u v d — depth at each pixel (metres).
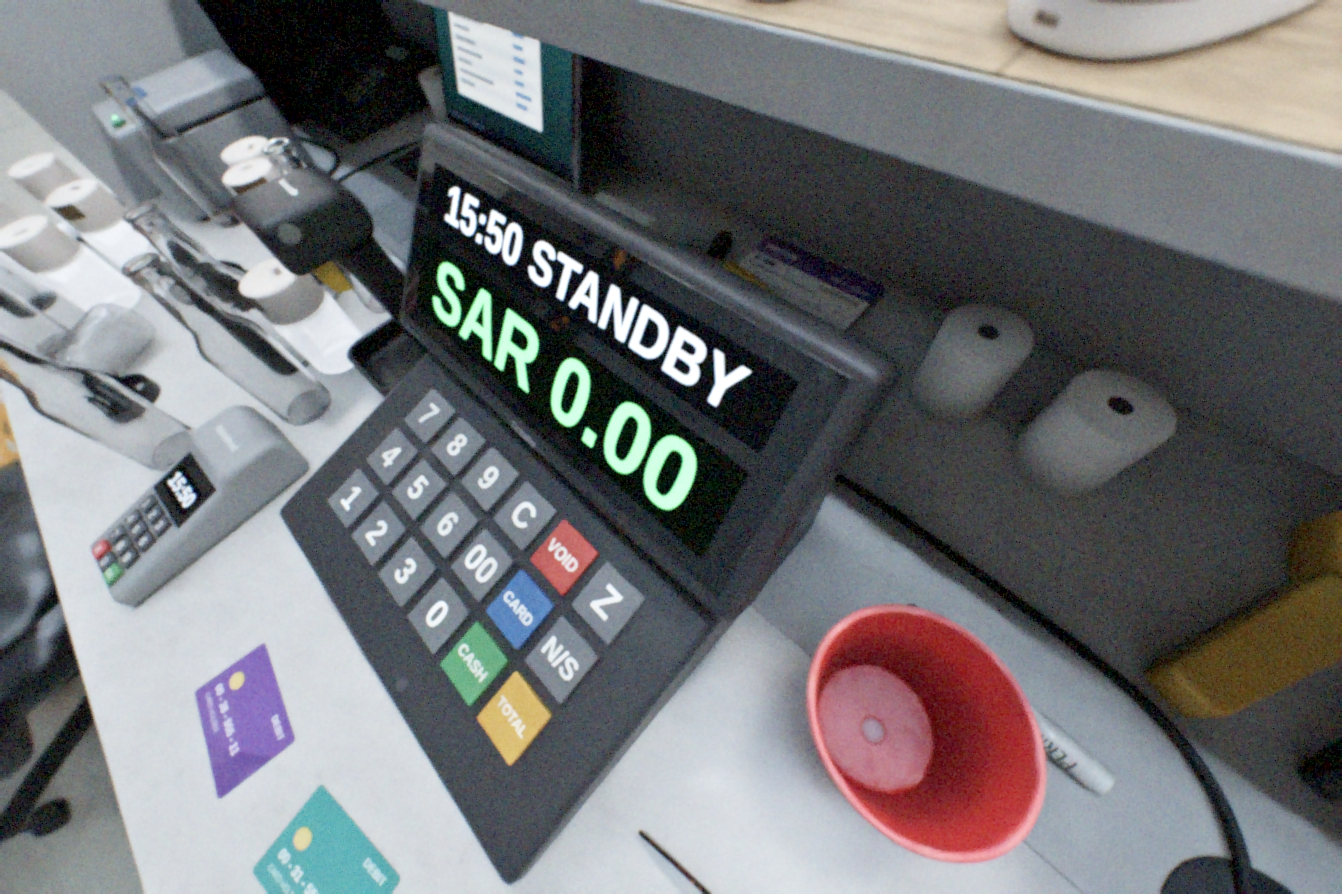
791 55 0.182
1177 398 0.418
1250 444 0.397
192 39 0.737
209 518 0.422
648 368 0.258
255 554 0.432
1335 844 0.271
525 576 0.333
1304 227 0.122
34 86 0.659
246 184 0.565
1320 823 0.276
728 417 0.234
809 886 0.283
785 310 0.217
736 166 0.583
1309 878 0.265
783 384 0.214
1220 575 0.348
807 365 0.207
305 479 0.470
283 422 0.511
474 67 0.683
